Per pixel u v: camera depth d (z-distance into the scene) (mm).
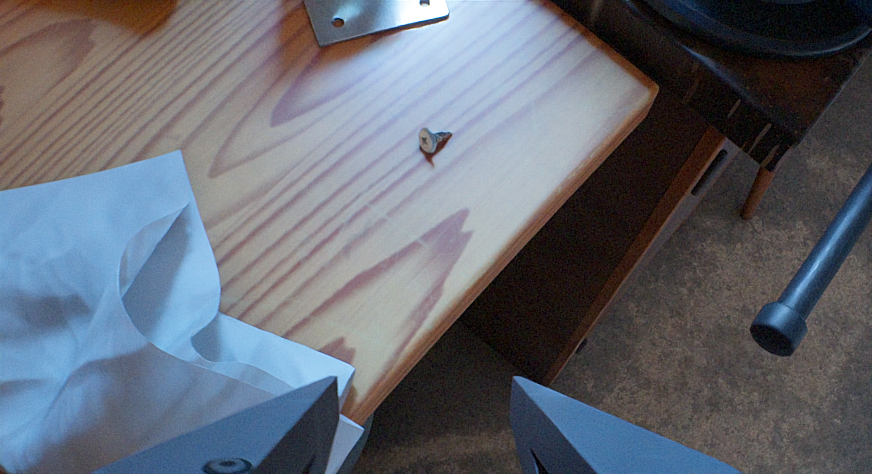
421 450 955
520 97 314
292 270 266
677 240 1152
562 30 331
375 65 300
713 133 379
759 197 1141
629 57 341
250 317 257
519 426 137
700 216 1176
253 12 291
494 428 990
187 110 271
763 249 1191
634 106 329
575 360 1050
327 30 296
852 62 342
